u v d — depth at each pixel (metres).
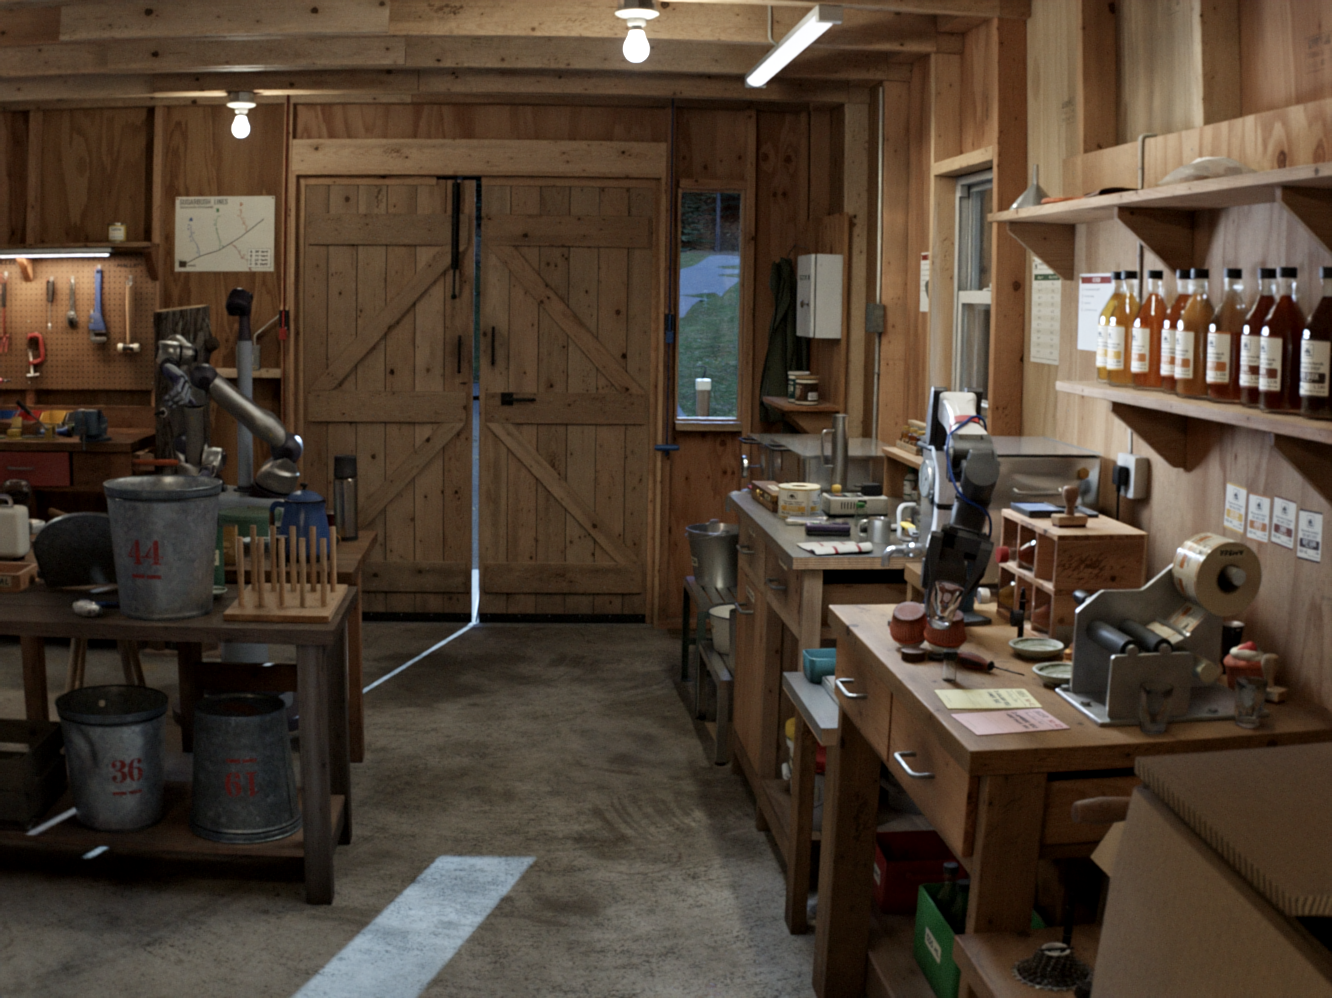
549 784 4.403
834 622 2.803
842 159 6.103
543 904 3.486
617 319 6.506
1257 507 2.322
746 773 4.248
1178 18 2.804
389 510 6.531
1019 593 2.665
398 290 6.438
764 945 3.256
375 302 6.438
